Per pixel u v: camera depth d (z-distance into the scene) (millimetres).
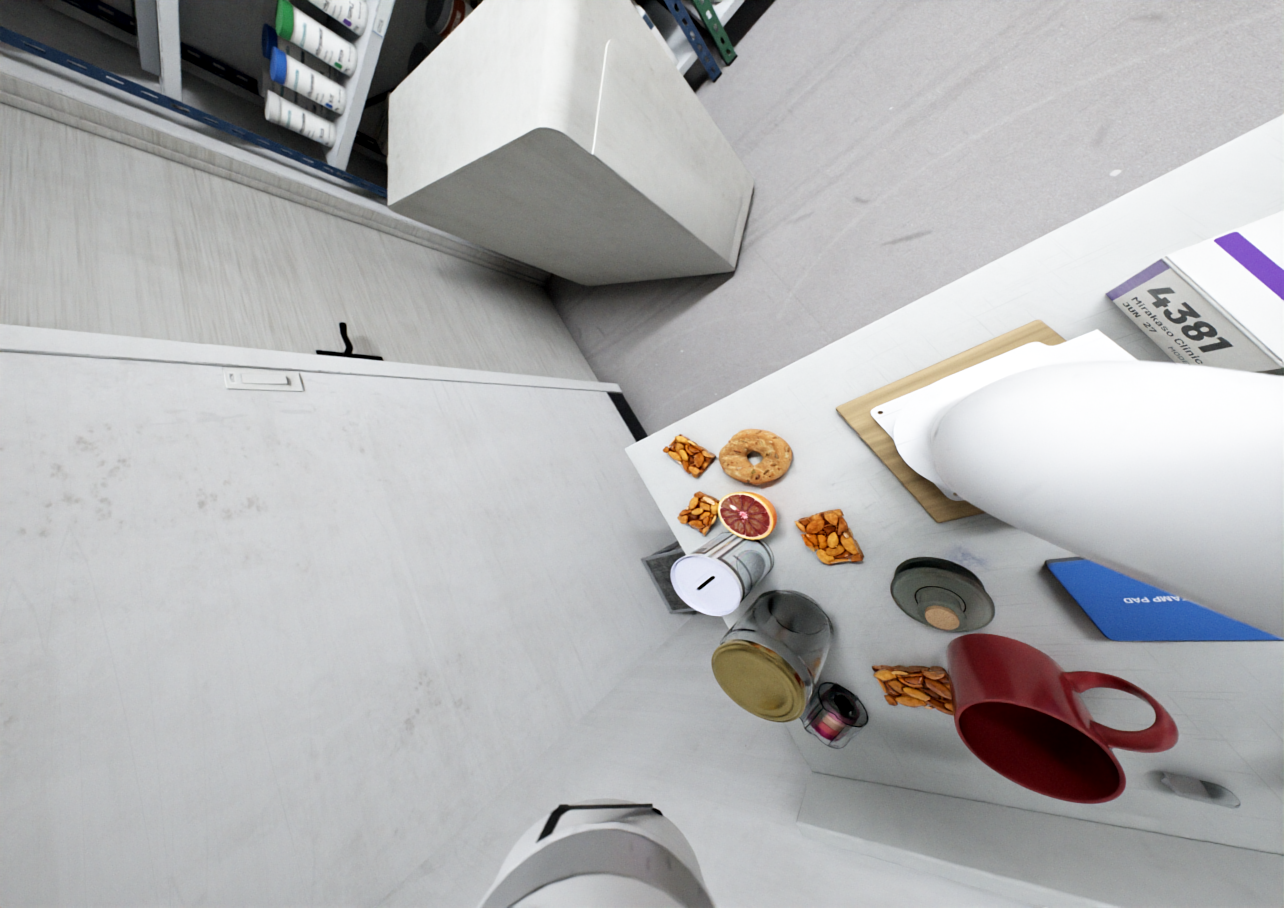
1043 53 861
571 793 573
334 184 1283
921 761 367
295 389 801
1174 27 752
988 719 301
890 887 320
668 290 1537
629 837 107
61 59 824
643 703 763
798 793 439
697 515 488
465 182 899
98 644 471
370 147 1495
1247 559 80
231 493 638
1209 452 80
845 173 1120
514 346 1532
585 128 704
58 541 496
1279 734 243
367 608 667
